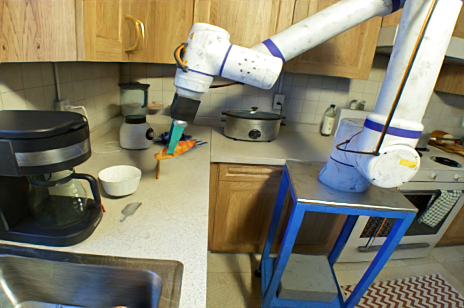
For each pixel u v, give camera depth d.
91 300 0.552
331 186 0.894
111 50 0.691
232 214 1.443
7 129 0.411
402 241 1.514
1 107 0.654
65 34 0.516
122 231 0.632
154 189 0.862
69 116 0.531
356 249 1.525
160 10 1.207
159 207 0.757
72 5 0.488
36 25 0.502
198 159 1.162
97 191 0.577
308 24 0.667
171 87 1.674
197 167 1.073
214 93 1.702
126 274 0.515
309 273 1.182
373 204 0.787
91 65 1.203
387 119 0.579
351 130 0.813
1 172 0.443
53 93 0.915
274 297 1.131
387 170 0.643
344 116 1.708
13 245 0.523
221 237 1.518
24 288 0.534
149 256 0.555
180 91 0.646
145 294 0.542
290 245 0.883
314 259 1.283
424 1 0.492
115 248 0.568
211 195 1.372
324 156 1.325
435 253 1.713
